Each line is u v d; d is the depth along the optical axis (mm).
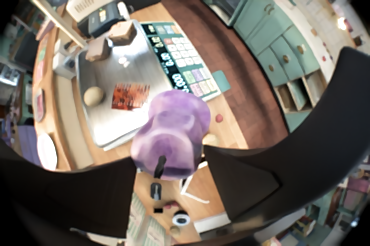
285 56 904
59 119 237
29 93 545
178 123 106
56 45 235
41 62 201
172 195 344
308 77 808
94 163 330
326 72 529
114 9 262
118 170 71
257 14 901
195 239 324
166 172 96
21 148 358
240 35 1356
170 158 93
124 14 277
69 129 272
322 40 597
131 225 207
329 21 371
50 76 216
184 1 1489
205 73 350
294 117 1134
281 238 1096
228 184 54
